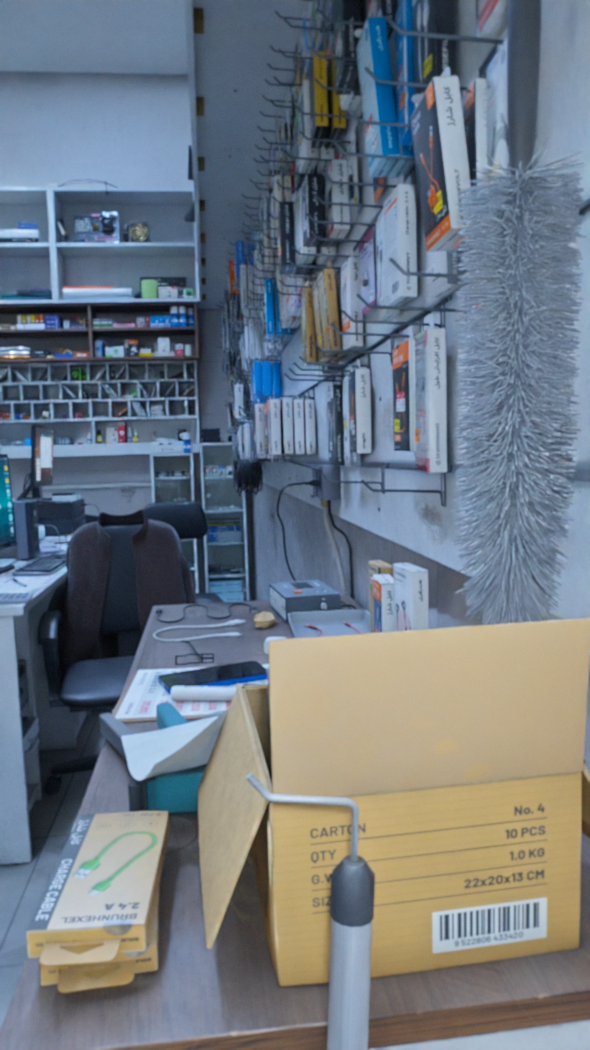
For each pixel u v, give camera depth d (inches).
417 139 29.42
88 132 209.12
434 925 18.08
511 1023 17.16
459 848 18.00
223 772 22.49
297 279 70.48
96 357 204.40
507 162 24.54
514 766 17.86
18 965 66.69
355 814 15.26
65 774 107.70
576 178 20.76
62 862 20.78
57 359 203.23
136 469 218.75
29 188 197.79
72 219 210.15
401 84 28.11
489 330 21.08
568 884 18.55
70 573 105.93
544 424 20.95
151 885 19.55
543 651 17.44
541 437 20.34
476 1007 17.01
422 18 32.32
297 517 107.66
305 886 17.48
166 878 22.61
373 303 48.13
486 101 26.28
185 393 212.57
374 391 50.23
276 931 17.49
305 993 17.55
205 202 125.84
